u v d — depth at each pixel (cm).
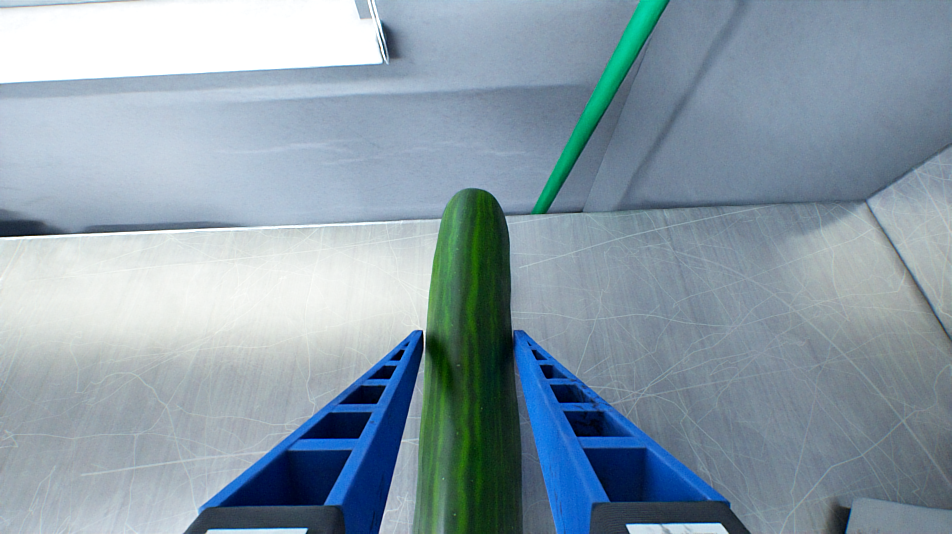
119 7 51.4
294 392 16.6
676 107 45.5
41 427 16.3
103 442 16.0
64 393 17.0
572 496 6.7
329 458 7.0
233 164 71.8
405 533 14.1
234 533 5.1
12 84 55.1
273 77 55.2
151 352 17.7
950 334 16.4
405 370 11.0
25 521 14.8
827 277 18.1
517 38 50.8
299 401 16.4
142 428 16.2
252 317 18.3
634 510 5.5
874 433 15.0
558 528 7.7
